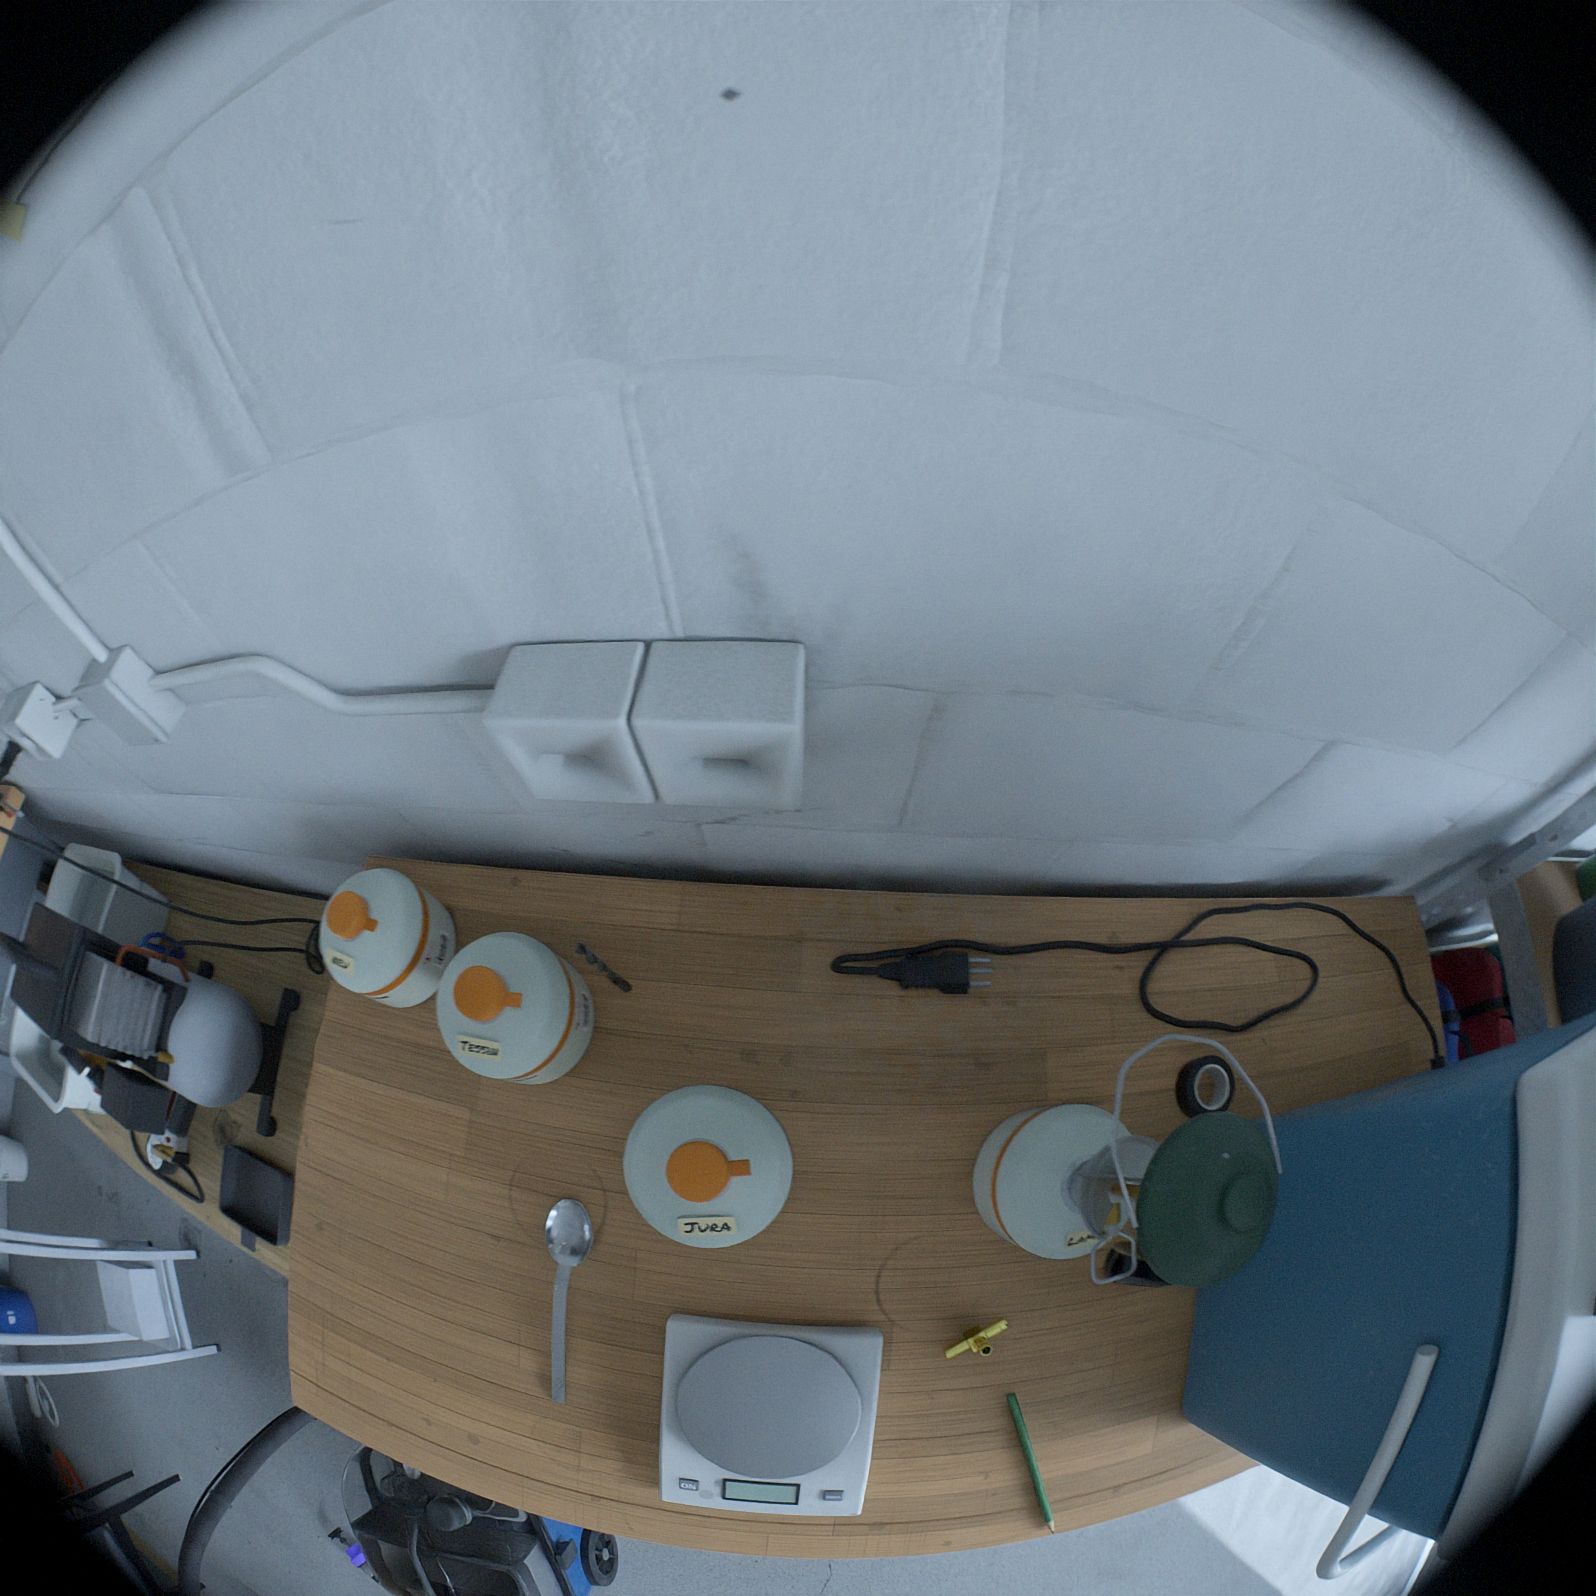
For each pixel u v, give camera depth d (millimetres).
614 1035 432
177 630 252
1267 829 388
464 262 115
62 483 128
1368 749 282
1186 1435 233
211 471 164
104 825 638
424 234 103
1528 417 65
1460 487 113
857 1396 274
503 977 367
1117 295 116
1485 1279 77
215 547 202
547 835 489
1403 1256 136
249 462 165
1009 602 239
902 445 180
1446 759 268
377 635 272
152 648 263
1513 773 256
